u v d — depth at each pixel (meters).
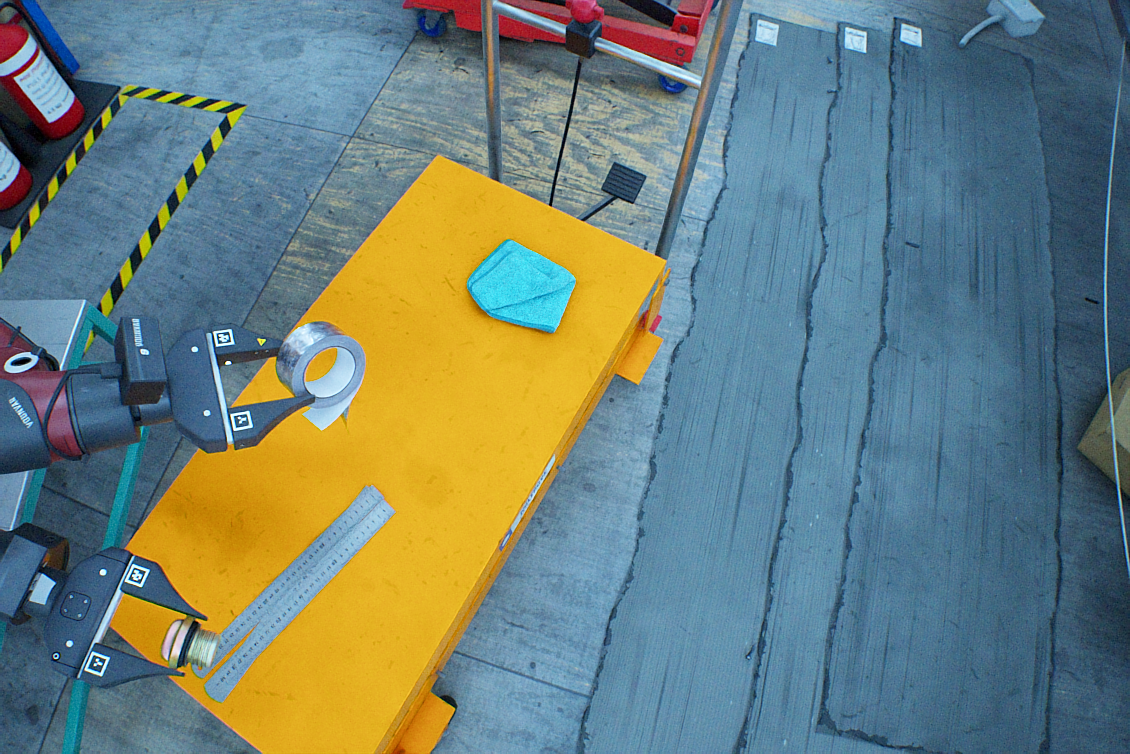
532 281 0.936
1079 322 1.567
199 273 1.623
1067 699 1.199
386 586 0.802
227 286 1.605
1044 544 1.330
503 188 1.060
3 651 1.231
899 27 2.022
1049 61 1.993
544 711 1.214
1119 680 1.208
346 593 0.798
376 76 1.913
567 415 0.896
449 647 1.069
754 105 1.856
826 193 1.718
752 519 1.362
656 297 1.227
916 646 1.247
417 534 0.829
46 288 1.611
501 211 1.041
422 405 0.902
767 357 1.519
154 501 1.377
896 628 1.262
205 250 1.652
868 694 1.211
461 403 0.904
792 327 1.552
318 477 0.860
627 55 0.886
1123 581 1.295
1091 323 1.566
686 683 1.231
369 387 0.914
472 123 1.828
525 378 0.919
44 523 1.351
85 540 1.338
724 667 1.242
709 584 1.308
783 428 1.446
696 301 1.582
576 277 0.989
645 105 1.857
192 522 0.833
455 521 0.836
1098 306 1.588
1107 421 1.350
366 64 1.936
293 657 0.766
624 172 1.404
